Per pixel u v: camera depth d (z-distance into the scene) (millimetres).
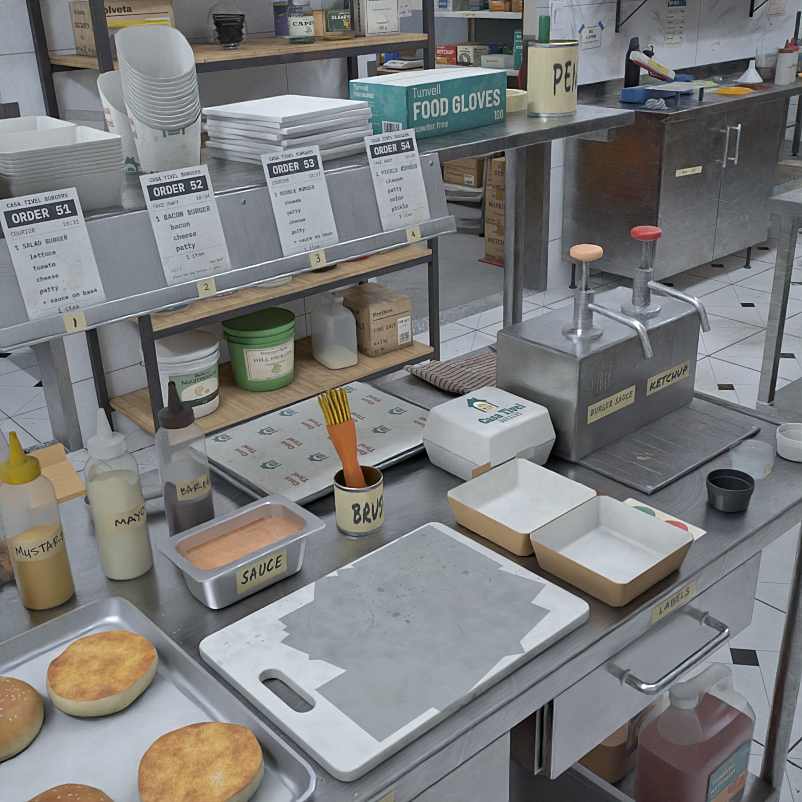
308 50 2999
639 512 1205
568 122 1423
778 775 1649
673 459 1397
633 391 1446
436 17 6724
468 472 1353
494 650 1017
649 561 1178
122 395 3436
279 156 1108
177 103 1074
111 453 1118
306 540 1248
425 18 3274
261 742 913
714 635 1254
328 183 1153
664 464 1384
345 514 1246
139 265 1012
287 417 1534
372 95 1338
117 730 946
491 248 5302
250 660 1016
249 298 3142
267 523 1209
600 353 1362
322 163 1197
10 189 950
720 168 4533
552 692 1020
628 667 1123
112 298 997
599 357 1363
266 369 3381
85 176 986
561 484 1292
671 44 4919
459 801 969
